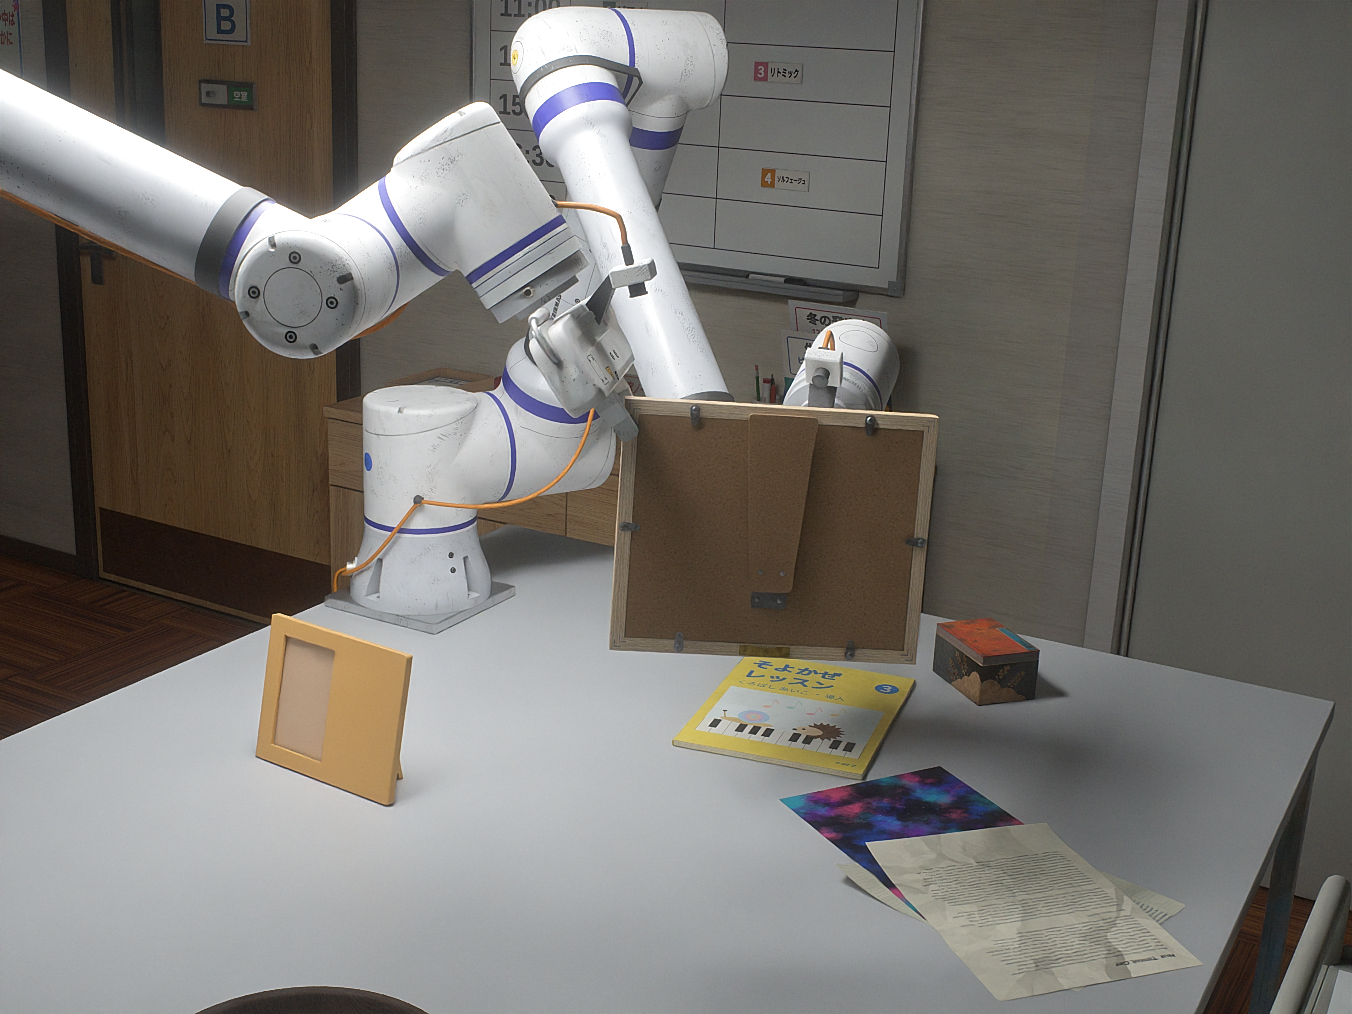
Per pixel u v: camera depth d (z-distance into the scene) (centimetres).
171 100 432.6
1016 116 321.9
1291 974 134.5
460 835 171.6
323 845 168.4
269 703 185.5
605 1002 143.8
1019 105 321.1
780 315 357.5
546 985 146.0
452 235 140.5
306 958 148.4
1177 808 183.9
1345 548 316.9
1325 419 313.3
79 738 189.7
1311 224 306.6
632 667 217.0
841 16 333.7
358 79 399.8
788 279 348.4
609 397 143.1
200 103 426.1
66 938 149.8
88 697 409.8
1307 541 320.2
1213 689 217.5
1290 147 305.3
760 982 147.8
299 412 434.9
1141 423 324.5
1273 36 302.4
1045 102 318.4
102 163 129.2
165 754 186.8
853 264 344.9
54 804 174.2
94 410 475.0
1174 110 305.6
